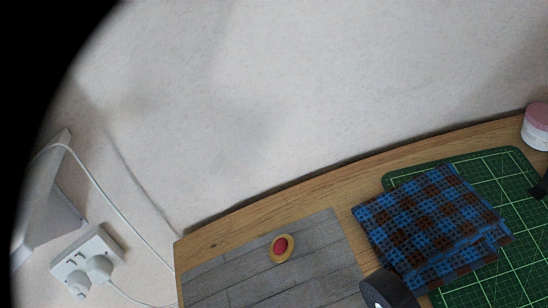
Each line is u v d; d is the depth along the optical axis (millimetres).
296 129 480
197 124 387
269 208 520
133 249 479
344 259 474
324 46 387
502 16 440
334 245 484
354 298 447
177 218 490
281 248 469
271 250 476
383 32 404
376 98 498
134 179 388
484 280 454
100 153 320
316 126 493
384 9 372
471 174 541
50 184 219
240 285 457
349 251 479
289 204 522
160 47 269
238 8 286
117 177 366
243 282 459
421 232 479
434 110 566
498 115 637
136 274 523
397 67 464
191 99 352
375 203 505
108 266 427
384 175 541
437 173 526
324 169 572
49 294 407
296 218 509
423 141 582
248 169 495
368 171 550
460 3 400
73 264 383
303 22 344
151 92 309
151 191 422
